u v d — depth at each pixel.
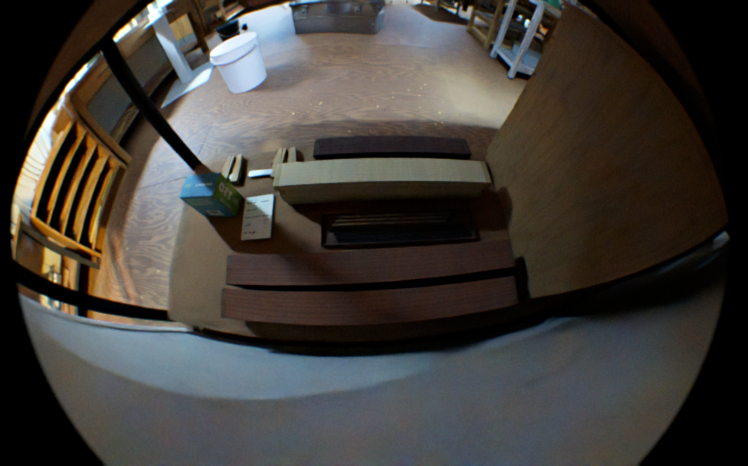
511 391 0.179
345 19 1.326
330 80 1.139
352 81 1.133
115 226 0.773
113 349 0.151
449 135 0.982
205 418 0.117
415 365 0.386
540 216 0.492
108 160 0.760
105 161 0.690
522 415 0.120
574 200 0.363
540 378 0.182
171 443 0.055
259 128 0.990
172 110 1.138
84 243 0.600
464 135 0.988
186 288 0.562
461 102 1.091
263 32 1.610
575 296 0.569
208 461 0.058
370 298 0.485
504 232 0.655
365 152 0.656
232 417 0.138
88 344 0.099
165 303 0.657
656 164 0.130
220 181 0.553
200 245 0.618
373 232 0.640
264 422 0.146
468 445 0.102
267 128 0.987
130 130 1.125
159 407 0.094
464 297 0.486
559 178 0.406
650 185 0.152
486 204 0.691
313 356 0.500
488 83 1.209
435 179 0.577
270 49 1.381
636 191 0.188
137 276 0.683
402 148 0.664
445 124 1.010
